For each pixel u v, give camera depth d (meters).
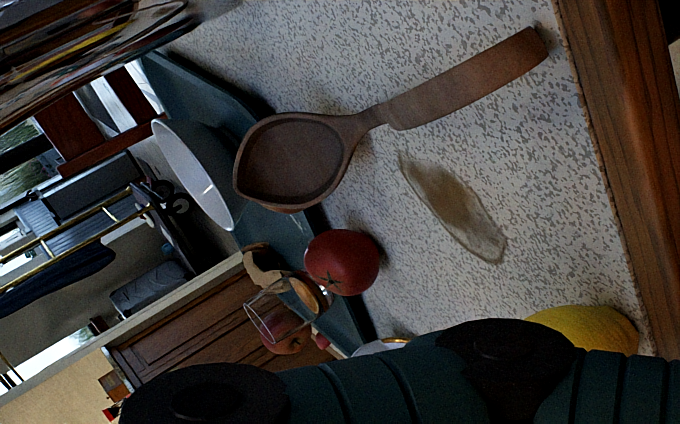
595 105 0.354
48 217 7.046
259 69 0.678
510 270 0.523
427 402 0.141
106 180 6.920
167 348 4.469
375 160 0.594
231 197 0.823
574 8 0.328
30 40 0.525
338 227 0.767
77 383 4.605
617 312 0.438
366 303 0.848
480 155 0.464
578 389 0.144
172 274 6.082
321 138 0.591
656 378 0.142
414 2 0.423
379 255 0.719
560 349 0.152
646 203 0.368
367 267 0.684
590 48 0.335
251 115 0.701
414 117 0.371
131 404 0.139
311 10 0.529
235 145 0.851
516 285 0.530
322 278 0.698
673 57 1.351
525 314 0.545
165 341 4.532
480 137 0.452
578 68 0.349
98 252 5.728
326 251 0.683
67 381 4.570
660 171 0.359
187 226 6.513
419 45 0.445
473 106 0.438
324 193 0.590
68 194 6.798
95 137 1.557
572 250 0.445
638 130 0.346
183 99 0.939
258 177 0.609
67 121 1.542
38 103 0.553
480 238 0.531
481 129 0.446
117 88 1.553
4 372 6.166
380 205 0.642
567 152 0.393
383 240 0.686
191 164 0.928
